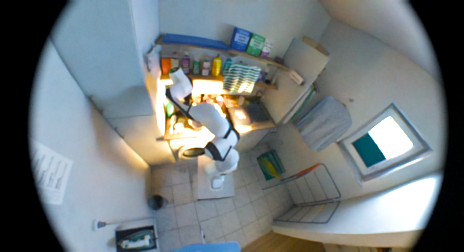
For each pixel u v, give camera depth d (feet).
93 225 0.886
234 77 2.655
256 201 5.416
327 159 4.204
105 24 0.721
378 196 2.055
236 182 5.762
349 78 3.083
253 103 5.668
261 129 4.831
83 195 0.916
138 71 1.437
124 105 1.760
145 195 3.272
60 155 0.668
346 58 3.011
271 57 4.157
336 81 3.565
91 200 1.043
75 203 0.734
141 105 1.965
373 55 2.166
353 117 3.151
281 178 6.787
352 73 2.946
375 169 2.568
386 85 2.020
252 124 4.537
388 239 0.924
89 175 1.142
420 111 1.254
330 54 3.534
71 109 0.891
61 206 0.517
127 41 1.028
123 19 0.804
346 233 1.771
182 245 3.202
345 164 3.464
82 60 0.815
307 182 5.164
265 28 3.077
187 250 1.635
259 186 6.014
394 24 0.986
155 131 2.769
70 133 0.870
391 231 0.934
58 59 0.559
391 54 1.682
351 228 1.806
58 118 0.672
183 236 3.438
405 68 1.436
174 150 4.095
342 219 2.370
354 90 2.997
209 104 1.626
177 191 4.494
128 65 1.280
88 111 1.263
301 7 2.604
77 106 1.007
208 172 2.357
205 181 3.225
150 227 1.685
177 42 2.129
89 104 1.282
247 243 3.968
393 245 0.801
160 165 4.881
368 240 1.267
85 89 1.102
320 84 4.231
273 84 4.966
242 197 5.346
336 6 2.068
